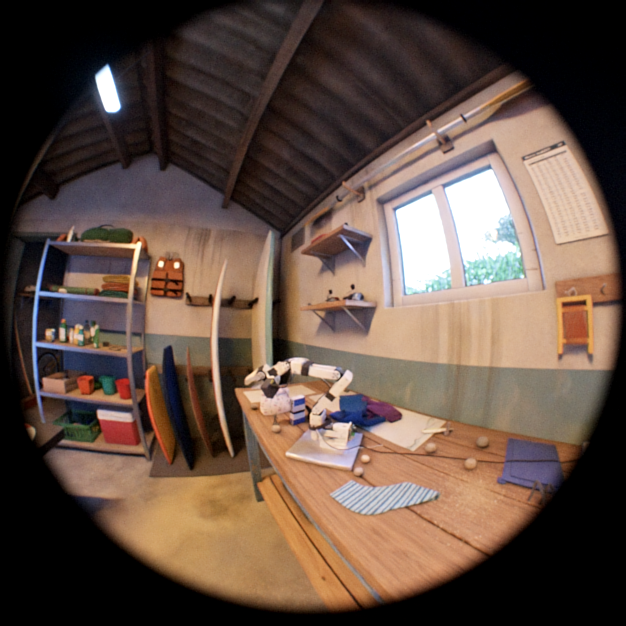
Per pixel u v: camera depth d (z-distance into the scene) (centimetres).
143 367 133.1
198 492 78.2
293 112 84.5
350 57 44.0
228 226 189.8
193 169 160.2
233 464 120.4
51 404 82.0
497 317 43.7
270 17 30.1
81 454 57.1
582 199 15.7
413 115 61.2
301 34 32.7
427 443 41.7
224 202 176.6
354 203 111.5
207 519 58.0
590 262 16.7
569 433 15.5
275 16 29.2
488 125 34.9
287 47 38.8
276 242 216.7
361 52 41.0
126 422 93.4
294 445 46.7
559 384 22.2
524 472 15.7
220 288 142.6
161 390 139.5
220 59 53.0
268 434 54.3
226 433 124.9
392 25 25.3
